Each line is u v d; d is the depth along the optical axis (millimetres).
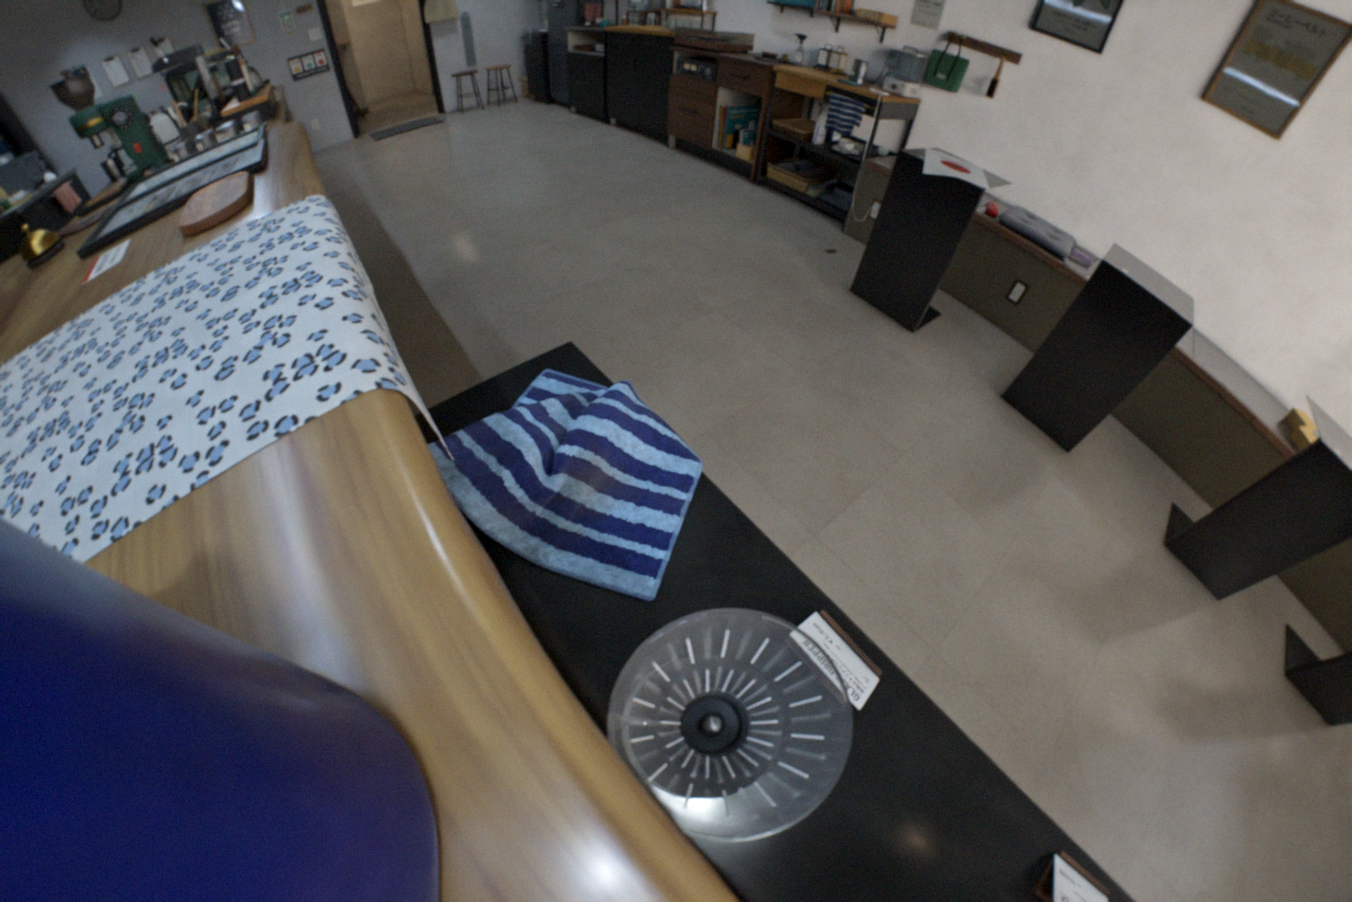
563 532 449
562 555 439
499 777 117
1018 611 1078
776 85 2148
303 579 149
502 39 3775
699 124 2728
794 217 2427
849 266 2119
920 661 1001
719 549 458
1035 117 1539
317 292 265
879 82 2033
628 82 3015
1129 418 1549
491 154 2987
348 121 3445
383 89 4933
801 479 1327
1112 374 1188
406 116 4087
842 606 1092
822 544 1200
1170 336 970
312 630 137
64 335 242
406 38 4559
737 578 440
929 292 1644
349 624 141
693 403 1485
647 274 1940
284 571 149
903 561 1174
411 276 1900
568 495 455
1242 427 1116
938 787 313
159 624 53
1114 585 1118
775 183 2586
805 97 2441
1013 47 1405
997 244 1716
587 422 477
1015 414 1562
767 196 2596
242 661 71
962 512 1278
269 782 51
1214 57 806
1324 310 878
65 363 217
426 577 156
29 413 182
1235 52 733
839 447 1408
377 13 4060
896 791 314
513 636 151
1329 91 563
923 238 1541
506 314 1729
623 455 494
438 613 148
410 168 2863
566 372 599
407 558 160
